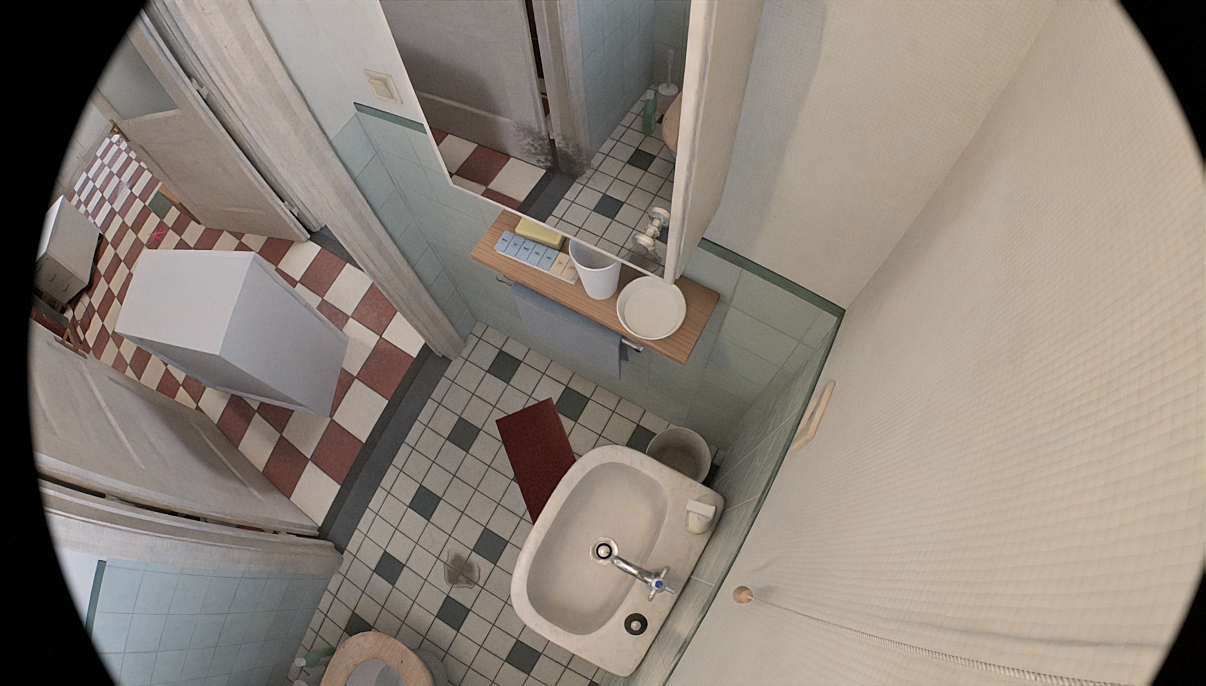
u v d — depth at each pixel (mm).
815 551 405
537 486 1954
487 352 2120
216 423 2012
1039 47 283
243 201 1985
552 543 1187
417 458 1986
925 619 194
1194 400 85
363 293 2208
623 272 1019
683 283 1012
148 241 2370
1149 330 118
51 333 981
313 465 1967
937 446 277
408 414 2040
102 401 1073
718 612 627
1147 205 129
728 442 1869
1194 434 82
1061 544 130
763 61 505
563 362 2050
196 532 1054
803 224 715
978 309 296
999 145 345
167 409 1624
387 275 1444
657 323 981
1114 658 78
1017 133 307
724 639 521
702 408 1680
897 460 332
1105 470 122
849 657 243
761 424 1288
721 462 1951
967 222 377
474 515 1922
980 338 277
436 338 1895
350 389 2070
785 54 482
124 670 736
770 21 453
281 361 1661
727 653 477
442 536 1894
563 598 1178
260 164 1783
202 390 2062
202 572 1064
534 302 1307
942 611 185
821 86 495
